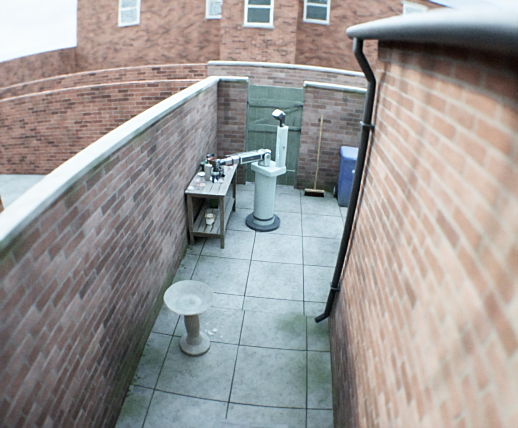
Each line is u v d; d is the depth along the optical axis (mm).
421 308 1138
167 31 11594
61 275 1478
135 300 2501
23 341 1132
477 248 800
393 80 1617
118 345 2170
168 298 2470
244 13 8262
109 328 2037
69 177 1463
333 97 4741
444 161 1053
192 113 3669
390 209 1649
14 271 1101
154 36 11720
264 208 4359
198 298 2556
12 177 5846
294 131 5073
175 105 2959
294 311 3218
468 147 871
